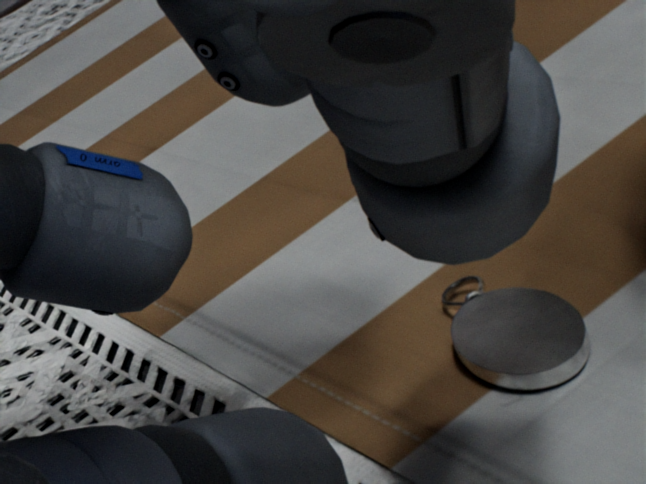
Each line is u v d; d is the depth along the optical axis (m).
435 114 0.117
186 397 0.253
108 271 0.185
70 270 0.184
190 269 0.299
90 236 0.182
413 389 0.217
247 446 0.153
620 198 0.235
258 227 0.300
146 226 0.185
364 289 0.252
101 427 0.144
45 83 0.505
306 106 0.349
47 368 0.294
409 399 0.215
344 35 0.101
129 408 0.260
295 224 0.291
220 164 0.344
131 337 0.286
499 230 0.145
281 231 0.292
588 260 0.223
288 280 0.271
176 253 0.188
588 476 0.179
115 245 0.183
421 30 0.099
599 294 0.213
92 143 0.413
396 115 0.117
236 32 0.171
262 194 0.314
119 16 0.538
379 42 0.102
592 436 0.186
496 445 0.194
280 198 0.307
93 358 0.287
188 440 0.149
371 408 0.218
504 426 0.197
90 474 0.132
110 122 0.422
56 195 0.180
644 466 0.176
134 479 0.136
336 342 0.241
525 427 0.195
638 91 0.265
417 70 0.107
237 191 0.323
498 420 0.199
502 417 0.199
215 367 0.255
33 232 0.180
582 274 0.221
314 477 0.158
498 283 0.231
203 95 0.399
